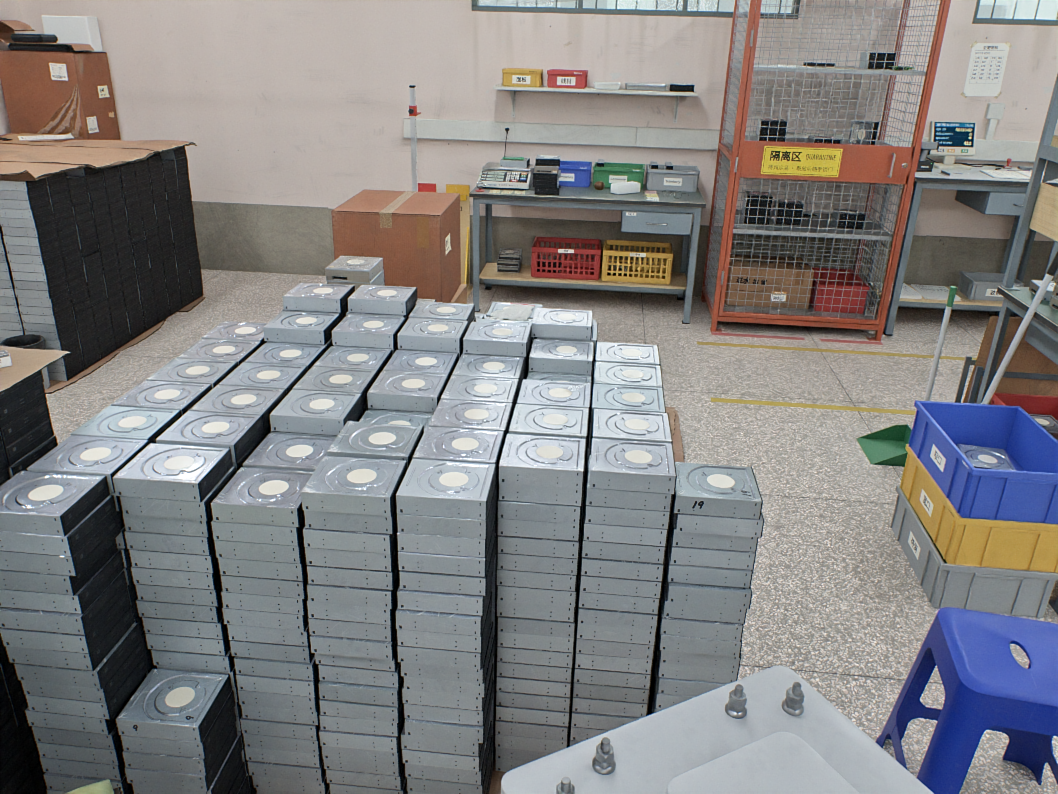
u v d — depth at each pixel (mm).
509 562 1755
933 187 4728
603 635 1813
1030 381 3516
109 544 1616
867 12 4979
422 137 5498
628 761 992
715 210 5324
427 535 1577
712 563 1719
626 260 5617
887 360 4689
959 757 1715
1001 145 5144
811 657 2416
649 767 984
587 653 1838
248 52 5448
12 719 1749
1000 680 1692
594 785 959
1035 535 2498
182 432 1763
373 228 3327
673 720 1053
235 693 1787
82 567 1514
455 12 5221
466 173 5605
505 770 2004
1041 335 3204
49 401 3904
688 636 1774
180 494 1581
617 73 5260
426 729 1763
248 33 5402
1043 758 1991
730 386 4281
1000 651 1771
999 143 5141
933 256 5487
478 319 2500
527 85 5137
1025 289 3284
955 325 5303
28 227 3811
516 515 1710
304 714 1788
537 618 1814
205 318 5060
